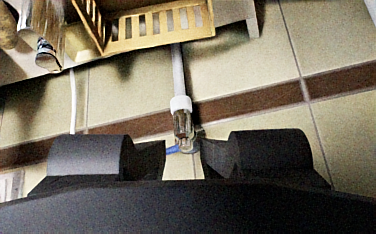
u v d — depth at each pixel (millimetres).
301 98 598
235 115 618
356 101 570
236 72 655
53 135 712
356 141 543
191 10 553
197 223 57
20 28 438
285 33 663
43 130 722
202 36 526
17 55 650
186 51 708
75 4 452
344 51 613
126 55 748
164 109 666
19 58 657
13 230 57
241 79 646
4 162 715
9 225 57
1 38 560
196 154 607
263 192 57
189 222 57
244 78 645
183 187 56
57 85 765
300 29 657
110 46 541
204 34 526
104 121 690
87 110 715
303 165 97
